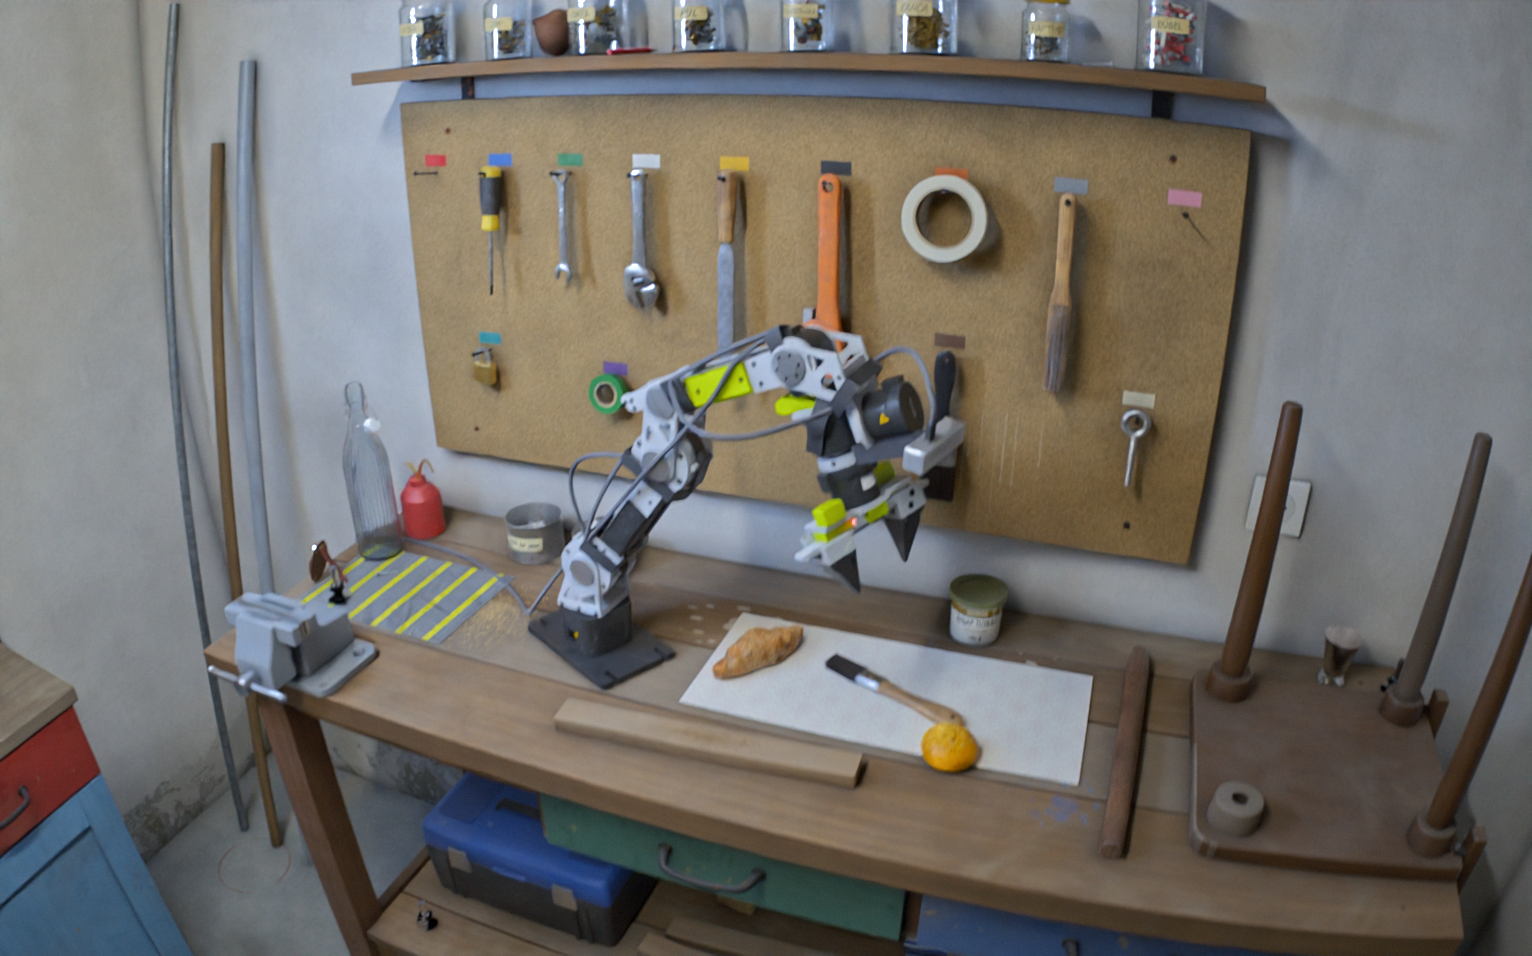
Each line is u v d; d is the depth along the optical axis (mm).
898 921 1141
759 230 1409
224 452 1882
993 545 1514
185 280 1928
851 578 1157
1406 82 1040
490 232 1517
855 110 1293
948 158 1275
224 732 2089
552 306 1581
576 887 1623
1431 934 860
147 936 1553
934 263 1339
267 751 2435
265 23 1606
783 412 1150
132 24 1697
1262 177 1168
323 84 1613
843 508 1128
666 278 1491
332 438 1933
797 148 1342
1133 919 983
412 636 1472
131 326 1883
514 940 1684
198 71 1704
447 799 1777
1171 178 1181
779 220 1393
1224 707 1247
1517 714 1280
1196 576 1413
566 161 1471
